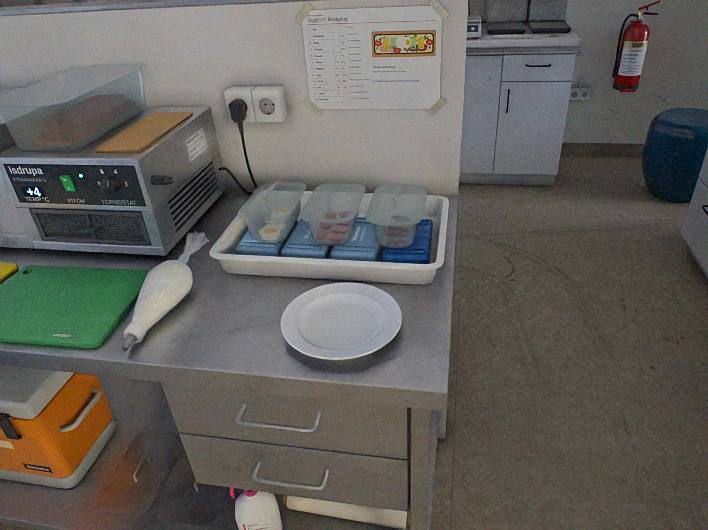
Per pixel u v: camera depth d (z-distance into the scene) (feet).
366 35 3.673
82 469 4.754
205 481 3.364
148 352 2.809
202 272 3.449
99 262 3.632
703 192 7.775
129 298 3.175
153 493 4.595
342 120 4.049
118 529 4.346
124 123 3.834
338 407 2.748
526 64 9.662
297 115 4.093
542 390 6.321
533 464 5.473
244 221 3.778
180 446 5.010
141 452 4.981
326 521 4.311
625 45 10.476
